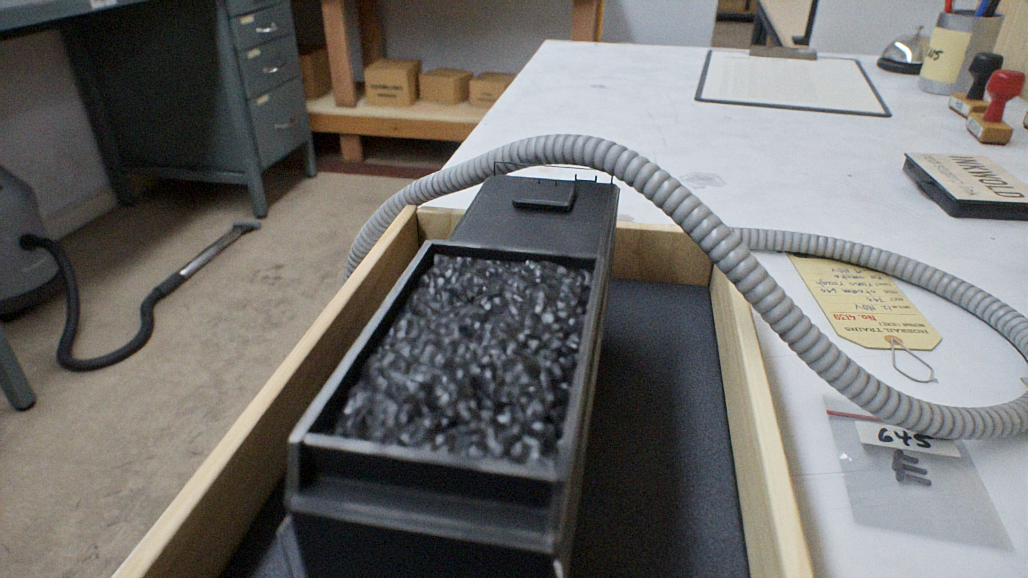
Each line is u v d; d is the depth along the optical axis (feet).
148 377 5.874
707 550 0.782
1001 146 2.261
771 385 1.153
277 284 7.270
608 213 0.959
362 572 0.531
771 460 0.754
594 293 0.692
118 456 5.058
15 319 6.638
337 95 9.954
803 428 1.061
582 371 0.580
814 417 1.084
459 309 0.668
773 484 0.724
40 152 7.822
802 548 0.653
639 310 1.228
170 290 7.042
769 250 1.588
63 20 7.712
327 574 0.541
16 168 7.541
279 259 7.759
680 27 10.235
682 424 0.966
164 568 0.653
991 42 2.699
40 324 6.566
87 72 8.085
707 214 0.943
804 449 1.021
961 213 1.746
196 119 8.261
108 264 7.618
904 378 1.173
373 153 10.890
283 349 6.249
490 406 0.555
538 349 0.613
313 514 0.504
